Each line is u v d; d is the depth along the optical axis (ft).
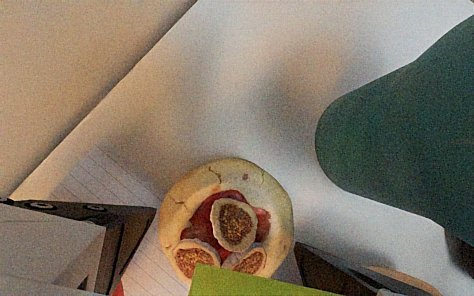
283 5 0.519
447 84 0.198
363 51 0.530
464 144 0.181
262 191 0.375
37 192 0.458
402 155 0.248
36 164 0.586
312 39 0.521
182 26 0.497
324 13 0.526
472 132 0.174
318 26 0.523
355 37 0.530
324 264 0.324
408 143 0.234
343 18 0.529
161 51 0.491
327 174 0.490
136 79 0.484
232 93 0.500
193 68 0.495
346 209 0.509
